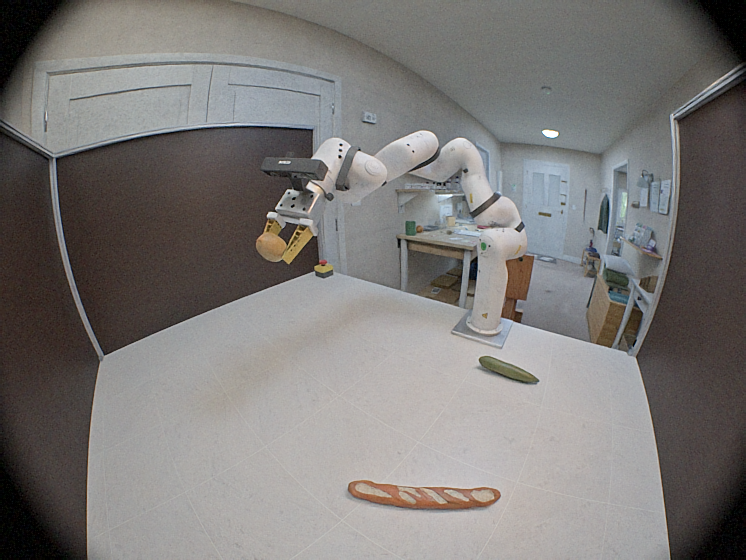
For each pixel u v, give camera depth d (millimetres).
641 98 789
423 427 426
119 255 514
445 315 852
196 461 283
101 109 307
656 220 1128
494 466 314
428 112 2062
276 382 543
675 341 255
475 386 521
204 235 806
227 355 623
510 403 453
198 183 728
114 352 503
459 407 467
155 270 655
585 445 285
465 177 664
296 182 388
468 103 2481
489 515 223
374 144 1612
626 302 1376
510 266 1875
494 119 2979
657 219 1107
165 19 300
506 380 524
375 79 1430
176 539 116
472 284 2549
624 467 190
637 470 166
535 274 3598
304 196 409
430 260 2662
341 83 1229
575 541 118
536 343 647
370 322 823
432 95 2057
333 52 1086
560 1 381
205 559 109
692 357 175
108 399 315
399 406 484
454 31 983
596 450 261
